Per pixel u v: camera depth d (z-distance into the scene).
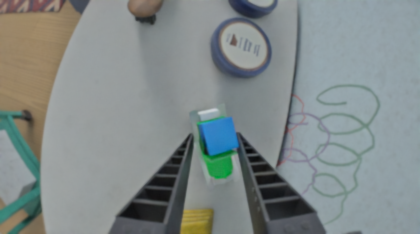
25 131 0.566
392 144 0.089
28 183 0.363
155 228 0.060
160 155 0.184
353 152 0.128
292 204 0.075
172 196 0.081
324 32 0.197
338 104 0.161
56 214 0.142
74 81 0.157
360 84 0.134
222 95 0.204
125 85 0.175
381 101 0.107
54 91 0.149
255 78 0.216
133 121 0.177
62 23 0.624
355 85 0.140
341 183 0.131
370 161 0.107
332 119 0.167
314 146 0.184
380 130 0.104
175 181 0.100
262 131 0.218
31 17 0.543
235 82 0.209
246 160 0.114
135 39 0.177
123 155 0.173
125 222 0.061
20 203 0.247
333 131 0.161
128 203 0.073
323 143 0.172
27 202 0.279
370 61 0.122
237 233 0.208
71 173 0.154
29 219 0.366
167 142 0.186
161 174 0.100
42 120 0.606
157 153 0.183
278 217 0.079
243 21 0.184
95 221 0.159
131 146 0.176
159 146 0.184
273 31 0.227
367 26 0.123
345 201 0.119
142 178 0.178
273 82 0.224
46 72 0.610
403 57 0.081
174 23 0.189
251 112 0.214
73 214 0.150
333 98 0.171
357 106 0.135
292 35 0.237
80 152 0.159
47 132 0.146
